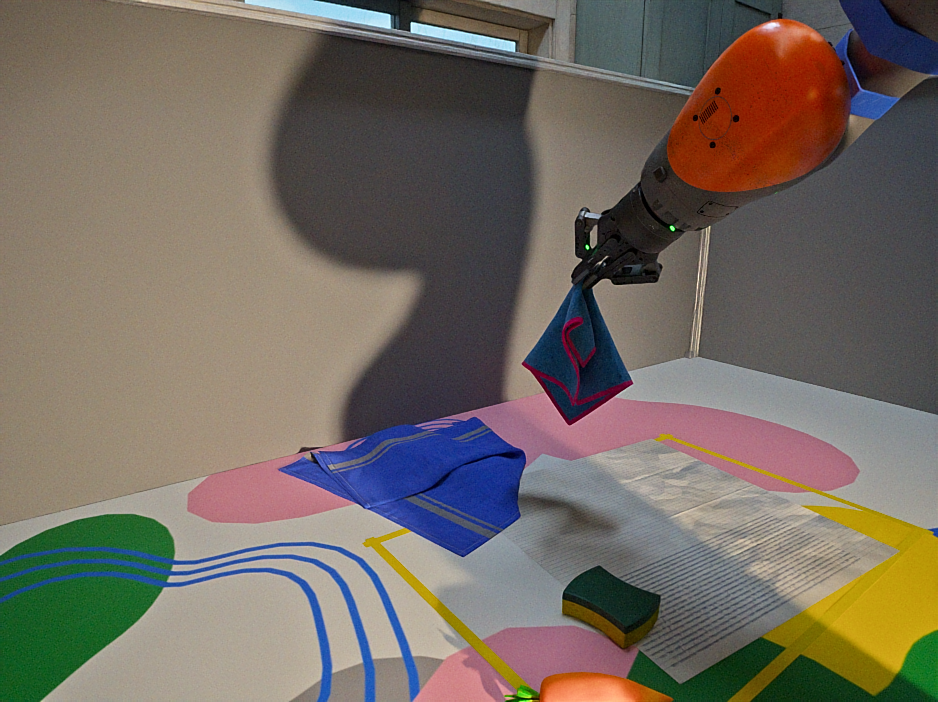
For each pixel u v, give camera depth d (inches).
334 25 35.92
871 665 22.20
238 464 38.76
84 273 31.43
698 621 24.77
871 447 42.43
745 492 35.86
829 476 37.94
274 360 38.77
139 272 33.01
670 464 39.71
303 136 36.86
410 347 44.84
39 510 32.38
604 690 19.28
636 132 54.62
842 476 37.93
